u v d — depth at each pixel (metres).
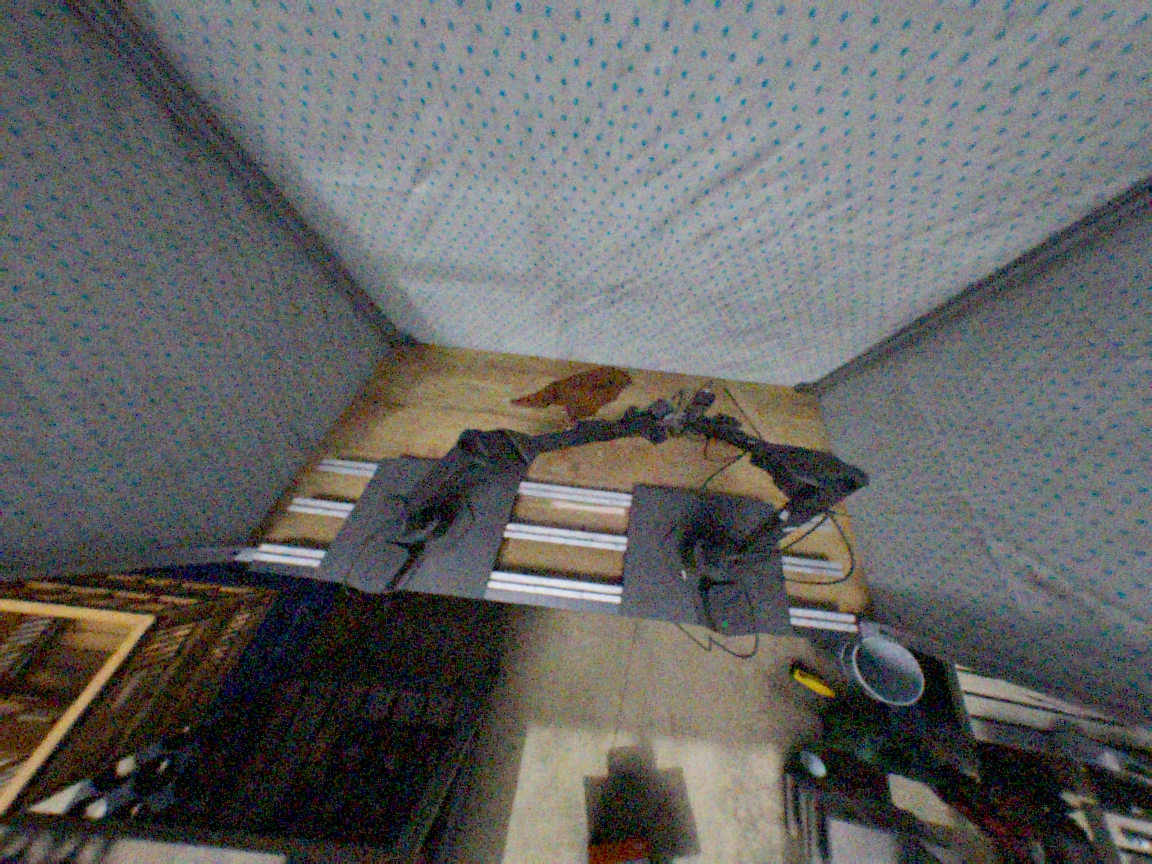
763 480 0.808
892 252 0.535
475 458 0.380
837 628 0.605
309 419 0.749
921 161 0.412
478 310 0.811
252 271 0.570
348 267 0.717
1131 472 0.388
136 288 0.438
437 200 0.540
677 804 0.990
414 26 0.350
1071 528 0.426
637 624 1.243
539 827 0.948
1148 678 0.350
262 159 0.508
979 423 0.551
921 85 0.348
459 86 0.394
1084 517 0.417
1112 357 0.421
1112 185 0.413
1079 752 0.855
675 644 1.216
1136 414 0.393
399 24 0.349
